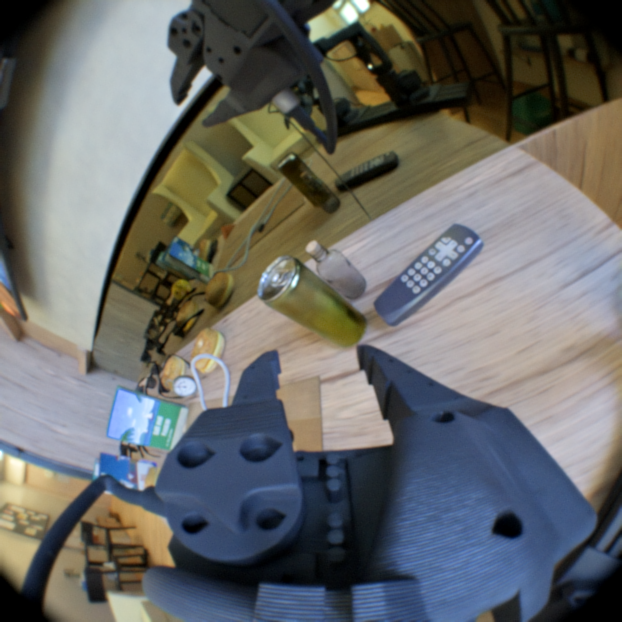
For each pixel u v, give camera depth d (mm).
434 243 234
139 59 95
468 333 190
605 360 81
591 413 77
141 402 414
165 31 80
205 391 475
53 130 109
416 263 241
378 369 74
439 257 222
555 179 151
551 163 203
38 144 110
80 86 88
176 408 476
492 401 148
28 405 503
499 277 185
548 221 154
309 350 323
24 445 397
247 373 78
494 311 178
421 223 284
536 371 129
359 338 265
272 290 205
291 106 85
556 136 160
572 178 208
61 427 615
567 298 125
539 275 152
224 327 539
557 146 173
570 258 129
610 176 157
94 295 371
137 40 77
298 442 259
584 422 79
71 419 681
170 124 165
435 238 259
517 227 183
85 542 715
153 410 433
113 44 68
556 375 114
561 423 95
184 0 58
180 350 712
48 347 705
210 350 459
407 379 63
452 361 190
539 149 192
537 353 134
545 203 160
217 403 415
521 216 182
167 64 110
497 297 180
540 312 143
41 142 111
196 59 61
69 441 618
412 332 233
